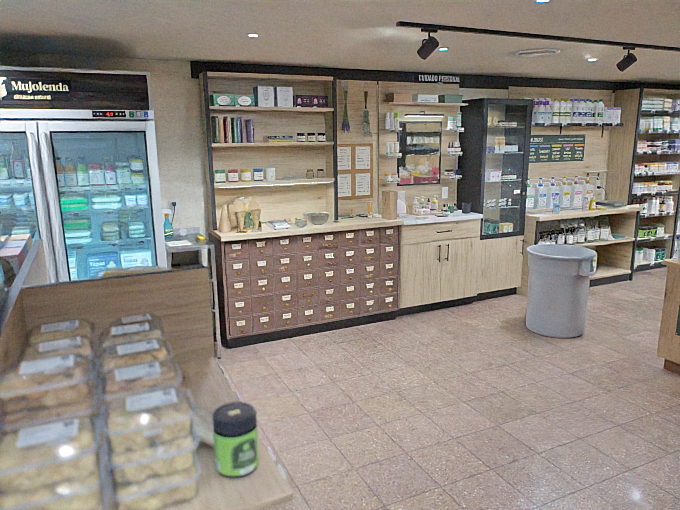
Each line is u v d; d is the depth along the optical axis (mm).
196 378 1536
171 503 1011
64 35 3057
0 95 2899
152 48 3530
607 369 3824
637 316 4924
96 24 2773
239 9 2481
